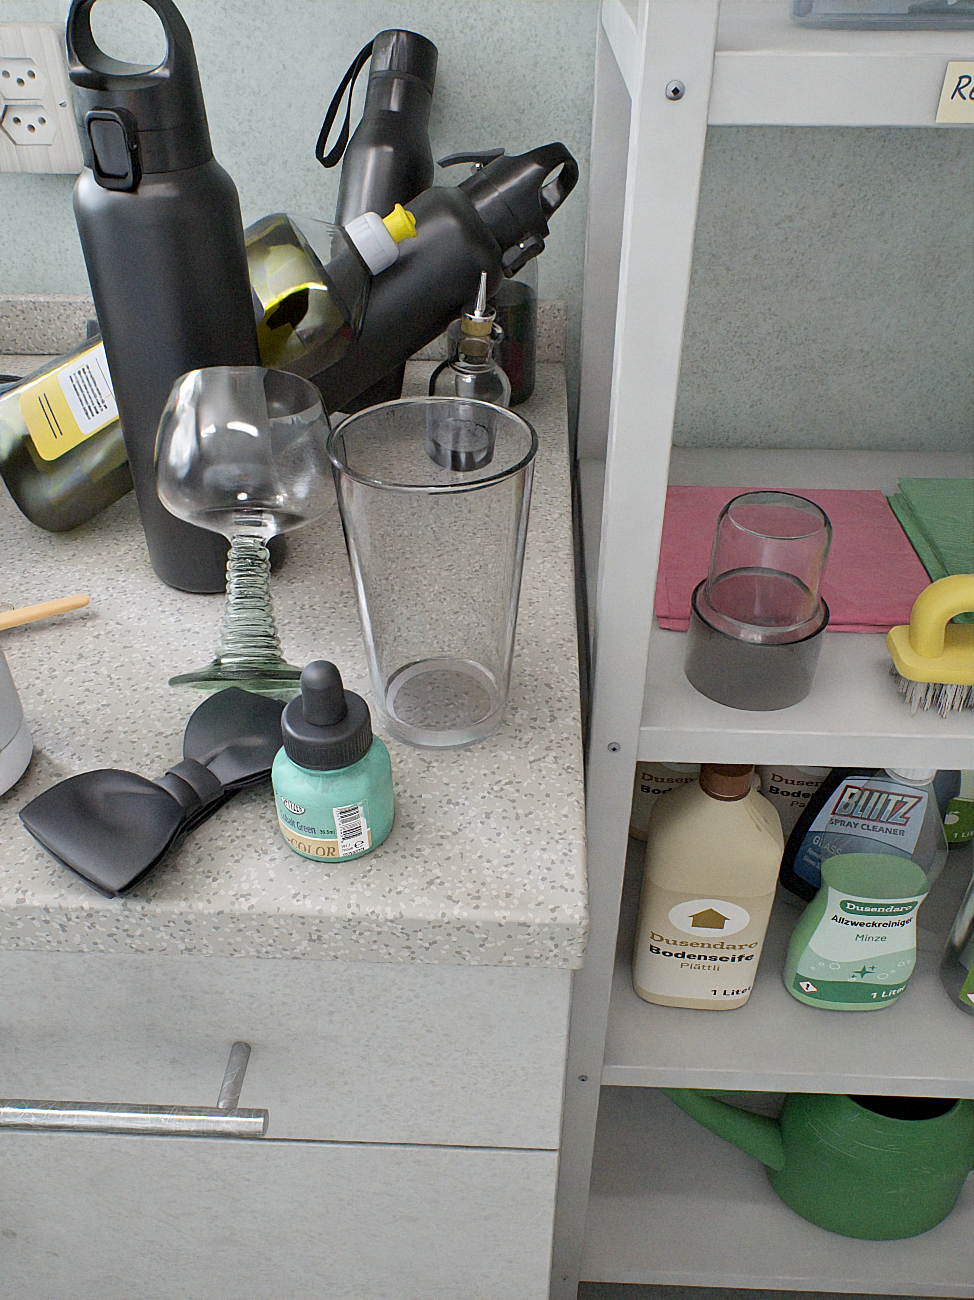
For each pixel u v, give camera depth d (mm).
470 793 482
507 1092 529
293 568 637
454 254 662
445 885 438
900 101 435
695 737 643
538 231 681
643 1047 868
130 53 790
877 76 430
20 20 780
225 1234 633
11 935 445
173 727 519
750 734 640
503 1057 511
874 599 728
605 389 895
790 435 949
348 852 444
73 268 887
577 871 444
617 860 707
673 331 493
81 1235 641
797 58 427
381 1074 524
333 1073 526
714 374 919
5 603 603
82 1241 646
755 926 829
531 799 479
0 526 677
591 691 641
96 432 626
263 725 485
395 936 435
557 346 891
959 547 772
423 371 886
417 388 857
